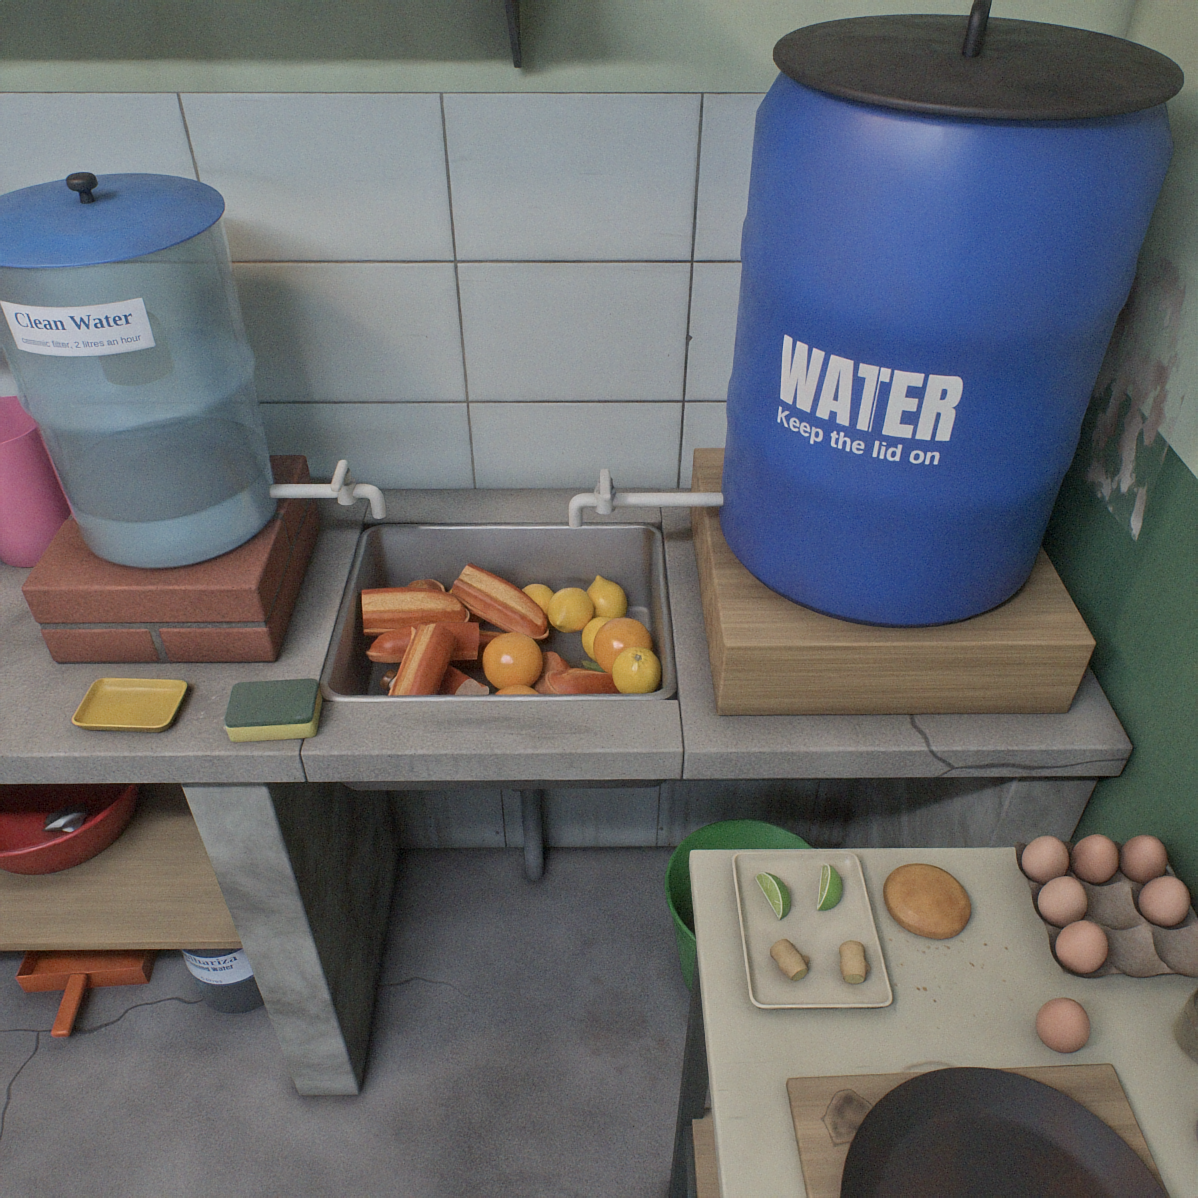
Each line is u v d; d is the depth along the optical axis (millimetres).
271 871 1326
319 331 1387
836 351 961
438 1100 1707
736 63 1187
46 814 1622
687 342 1403
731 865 1080
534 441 1498
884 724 1179
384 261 1327
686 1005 1836
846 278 918
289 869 1325
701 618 1318
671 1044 1781
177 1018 1814
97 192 1062
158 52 1172
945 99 820
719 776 1176
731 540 1214
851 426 995
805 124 899
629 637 1359
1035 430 990
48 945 1460
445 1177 1616
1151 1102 895
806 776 1178
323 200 1278
